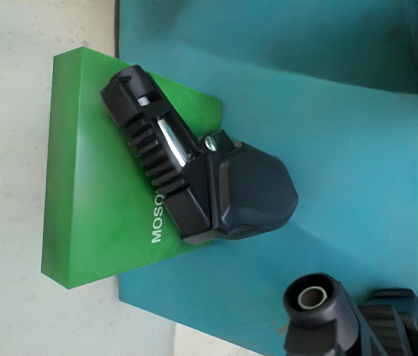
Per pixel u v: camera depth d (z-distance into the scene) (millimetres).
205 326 250
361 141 181
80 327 313
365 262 178
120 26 333
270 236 216
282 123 212
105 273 164
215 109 237
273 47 218
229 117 240
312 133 199
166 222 200
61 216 152
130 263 178
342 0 190
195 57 264
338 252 188
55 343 293
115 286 350
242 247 230
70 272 147
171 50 283
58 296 295
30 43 282
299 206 203
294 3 209
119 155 166
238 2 238
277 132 215
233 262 235
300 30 206
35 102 283
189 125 213
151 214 189
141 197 181
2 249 258
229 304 236
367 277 177
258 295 221
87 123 149
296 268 204
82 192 149
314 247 197
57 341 294
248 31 232
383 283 172
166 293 278
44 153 289
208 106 230
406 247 166
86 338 318
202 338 481
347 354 77
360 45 183
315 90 199
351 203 184
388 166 172
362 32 182
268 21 221
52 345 291
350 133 185
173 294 273
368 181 178
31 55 282
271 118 218
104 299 337
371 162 178
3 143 261
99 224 159
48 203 161
